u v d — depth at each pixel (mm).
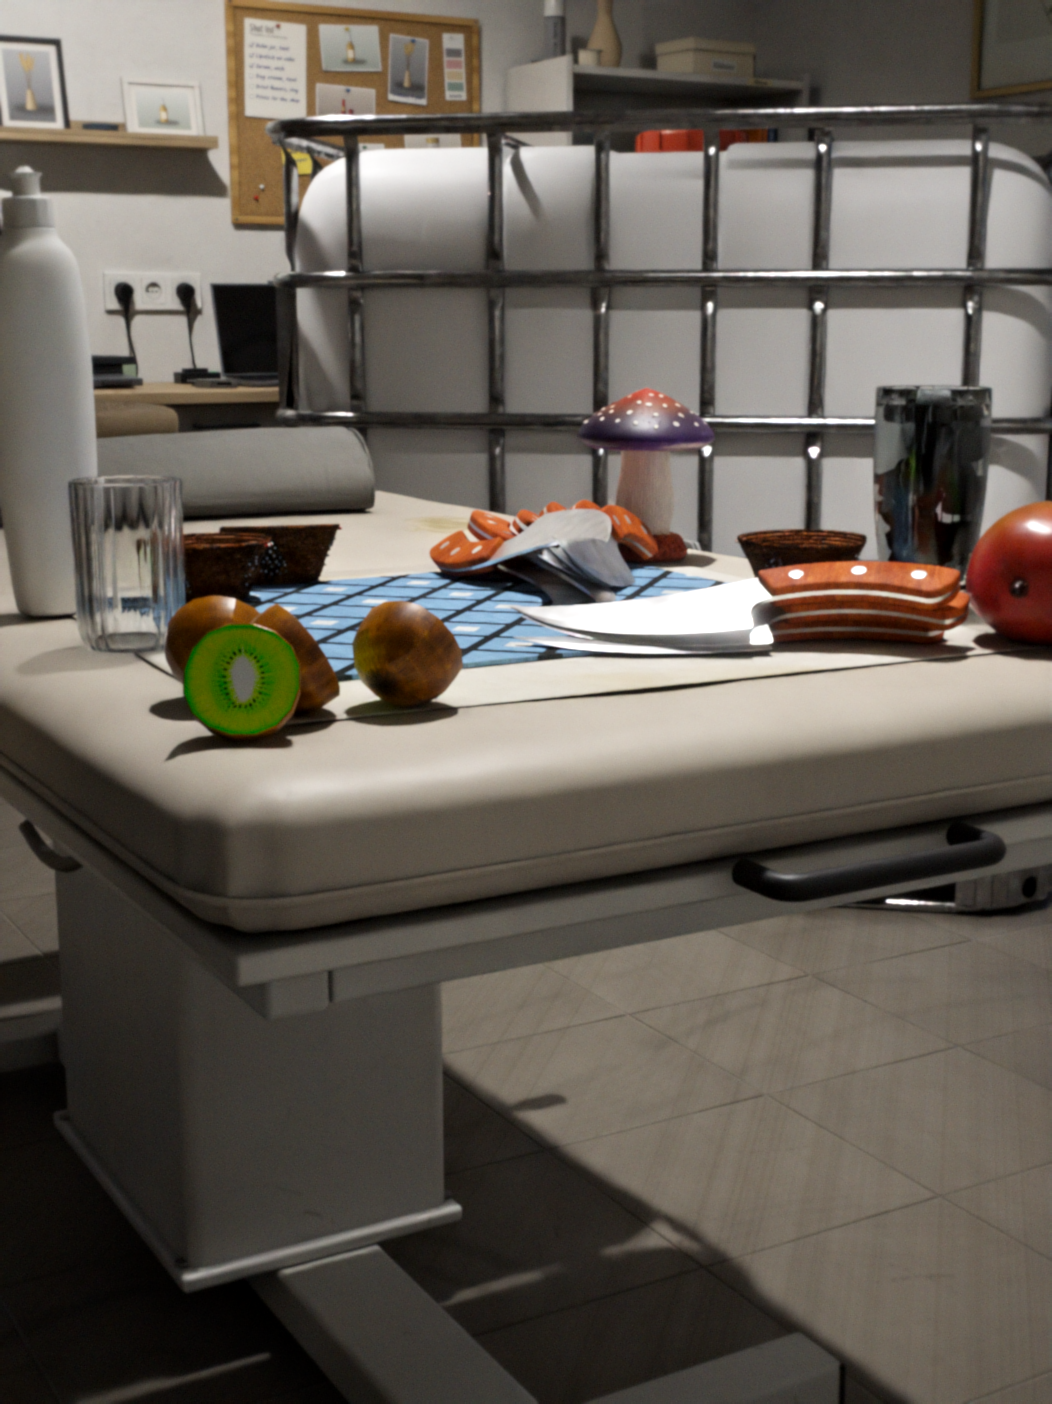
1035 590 1102
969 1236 1867
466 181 2827
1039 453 2790
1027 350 2732
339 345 2898
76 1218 1906
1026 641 1136
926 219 2696
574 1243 1854
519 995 2530
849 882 915
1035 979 2590
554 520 1339
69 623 1235
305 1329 1600
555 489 2875
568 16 4601
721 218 2753
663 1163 2029
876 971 2622
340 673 1032
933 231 2696
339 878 817
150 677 1049
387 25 4361
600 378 2805
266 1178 1636
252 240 4302
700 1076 2260
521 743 887
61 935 1874
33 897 2959
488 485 2894
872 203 2709
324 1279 1633
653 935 1036
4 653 1139
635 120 2710
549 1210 1923
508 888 870
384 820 824
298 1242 1664
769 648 1106
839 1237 1866
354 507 1912
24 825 1497
